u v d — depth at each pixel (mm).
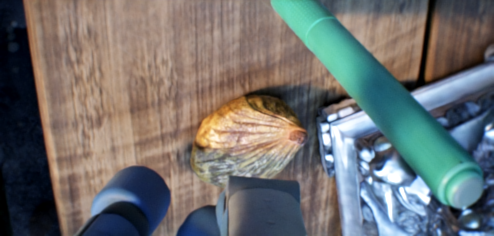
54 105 303
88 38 293
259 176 337
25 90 1173
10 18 1103
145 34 300
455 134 337
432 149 221
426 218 345
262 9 312
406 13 338
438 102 347
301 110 346
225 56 318
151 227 287
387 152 330
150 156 331
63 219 334
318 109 348
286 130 321
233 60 320
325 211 385
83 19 288
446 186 214
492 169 337
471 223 313
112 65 303
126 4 291
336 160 351
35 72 311
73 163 320
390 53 347
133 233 270
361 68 256
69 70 297
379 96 244
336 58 266
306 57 332
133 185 288
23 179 1260
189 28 306
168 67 312
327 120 340
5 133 1203
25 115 1198
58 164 318
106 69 303
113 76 305
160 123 324
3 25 1104
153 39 303
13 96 1171
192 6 301
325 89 345
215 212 277
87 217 337
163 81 314
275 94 337
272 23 317
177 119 326
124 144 324
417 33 346
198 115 329
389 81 248
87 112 310
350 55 262
